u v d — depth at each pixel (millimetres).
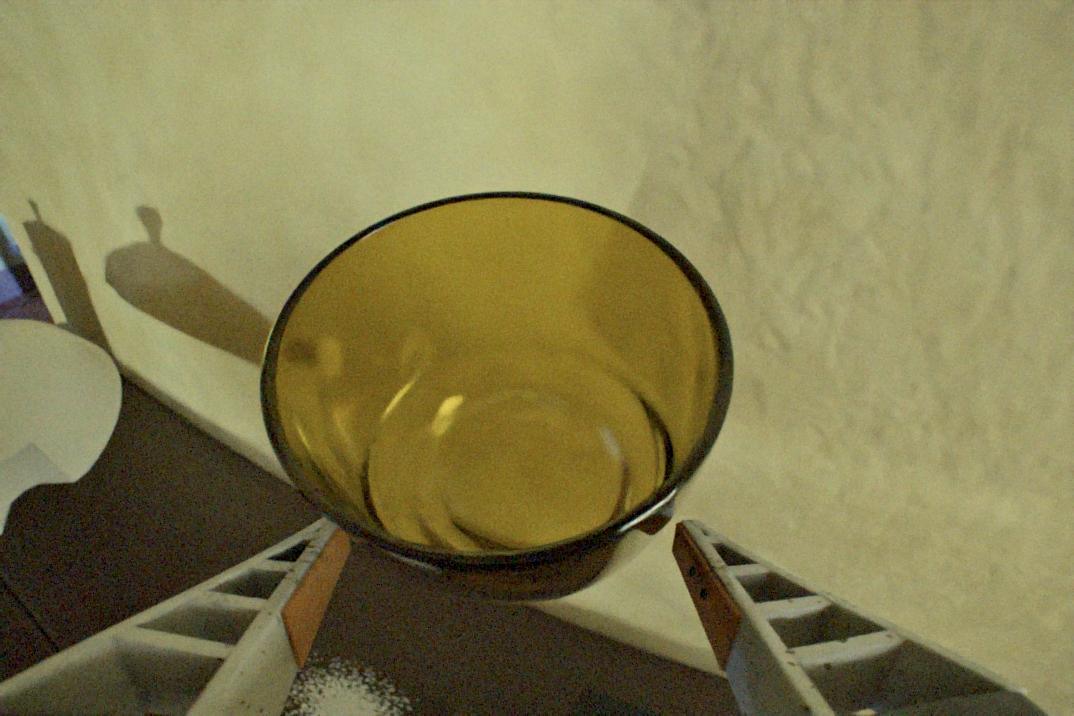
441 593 346
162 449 439
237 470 427
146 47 232
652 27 136
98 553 333
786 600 83
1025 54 96
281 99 211
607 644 318
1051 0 90
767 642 72
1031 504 153
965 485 163
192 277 329
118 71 255
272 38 194
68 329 601
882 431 171
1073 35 91
